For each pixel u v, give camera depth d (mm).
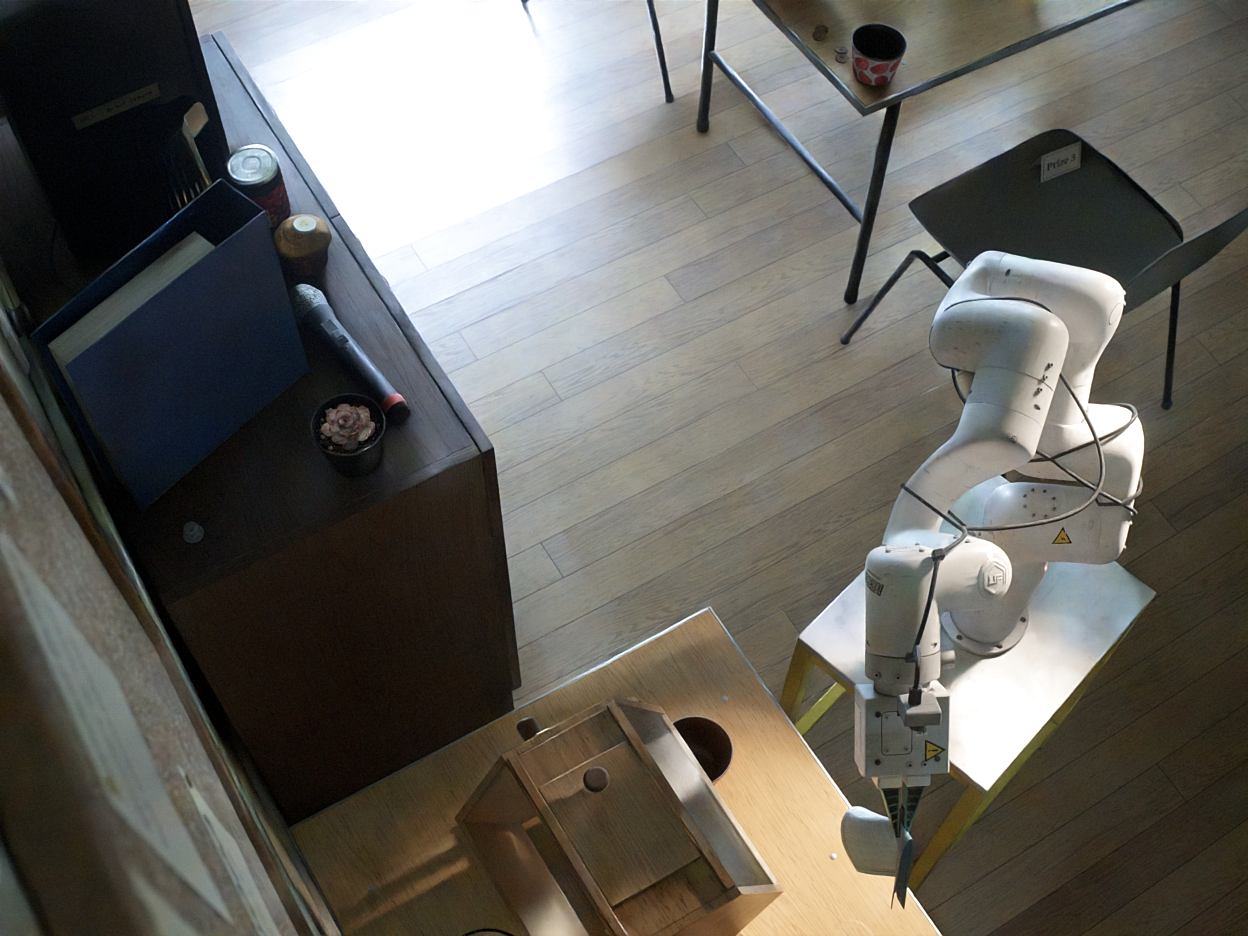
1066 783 2542
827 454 2880
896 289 3088
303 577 1868
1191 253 2284
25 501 781
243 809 1256
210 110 1919
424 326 3025
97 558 1153
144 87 1828
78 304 1595
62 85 1756
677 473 2854
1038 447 1733
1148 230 2618
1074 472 1741
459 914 1727
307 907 1985
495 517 2017
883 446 2891
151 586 2438
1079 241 2602
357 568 1923
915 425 2917
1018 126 3338
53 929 369
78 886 375
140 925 376
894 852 1579
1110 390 2966
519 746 1533
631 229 3161
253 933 809
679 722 1784
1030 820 2508
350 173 3236
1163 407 2941
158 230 1635
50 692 514
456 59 3421
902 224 3179
